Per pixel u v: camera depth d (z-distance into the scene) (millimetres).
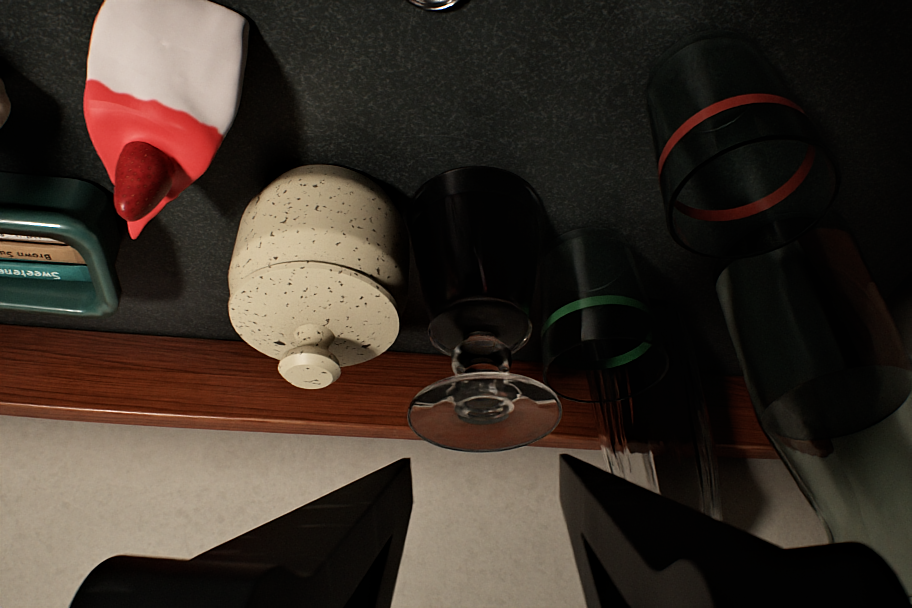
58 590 437
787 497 559
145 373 504
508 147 387
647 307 403
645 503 105
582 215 430
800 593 64
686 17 325
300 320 357
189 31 302
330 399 513
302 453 522
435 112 367
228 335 528
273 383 514
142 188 289
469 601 474
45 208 377
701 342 545
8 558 443
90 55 286
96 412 482
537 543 506
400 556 129
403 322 518
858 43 334
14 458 486
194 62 301
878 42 333
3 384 481
